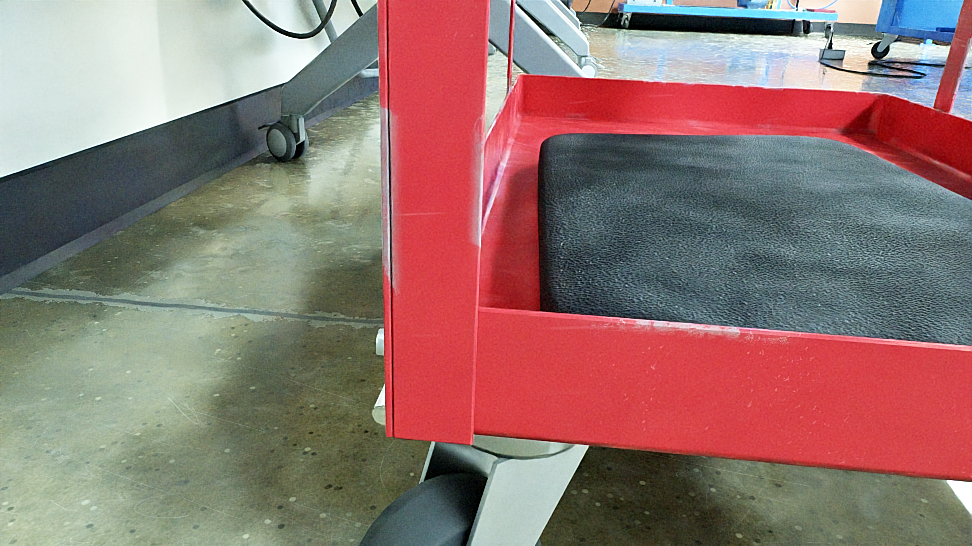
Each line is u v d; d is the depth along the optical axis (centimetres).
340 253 80.3
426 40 20.6
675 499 43.6
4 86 67.0
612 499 43.4
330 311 66.2
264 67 125.4
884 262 33.4
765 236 36.9
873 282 31.0
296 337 61.2
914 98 229.4
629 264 32.5
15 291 67.6
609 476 45.4
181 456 45.6
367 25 107.9
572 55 328.2
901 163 72.1
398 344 24.5
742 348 23.6
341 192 103.2
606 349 24.1
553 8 229.5
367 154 126.2
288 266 76.1
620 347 24.0
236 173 110.6
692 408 24.6
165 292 68.7
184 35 98.1
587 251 34.3
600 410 25.0
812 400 24.0
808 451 24.8
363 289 71.2
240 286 70.7
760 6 555.1
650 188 45.2
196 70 102.0
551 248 35.6
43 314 63.4
